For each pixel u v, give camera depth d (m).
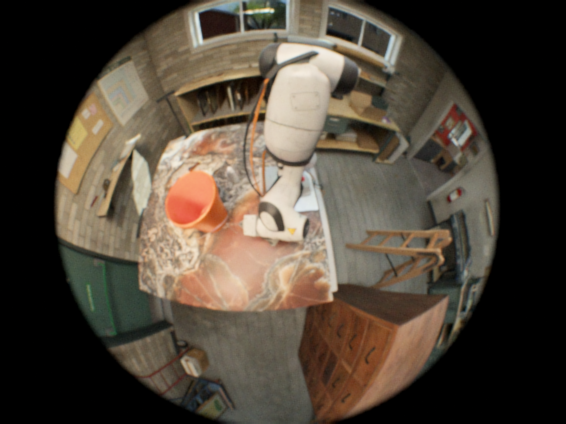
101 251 0.429
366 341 0.287
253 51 0.921
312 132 0.201
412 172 2.109
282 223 0.387
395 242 1.539
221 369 0.821
